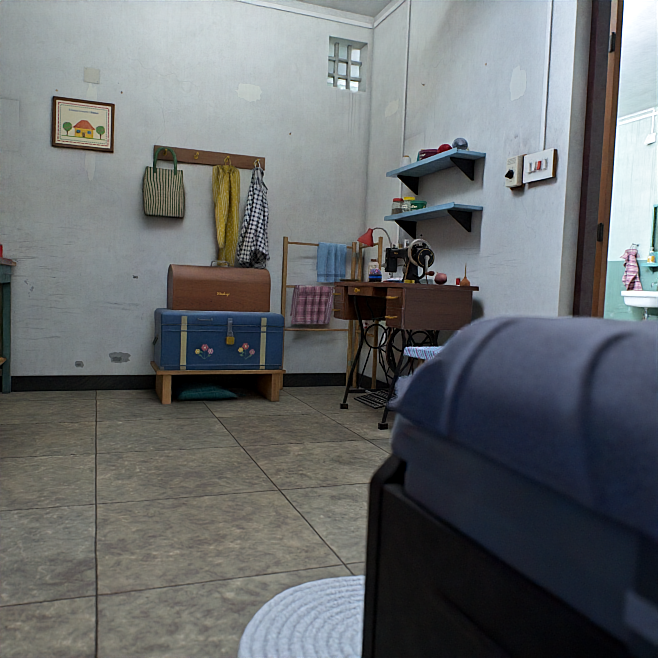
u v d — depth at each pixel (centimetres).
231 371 371.7
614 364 47.4
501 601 55.7
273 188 426.8
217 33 404.6
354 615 133.5
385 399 346.6
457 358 65.5
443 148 324.5
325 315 441.6
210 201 412.2
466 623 60.1
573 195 260.6
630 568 43.7
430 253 320.4
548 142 269.1
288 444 281.1
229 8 406.0
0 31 360.0
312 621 130.6
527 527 54.1
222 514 191.9
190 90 401.6
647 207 622.2
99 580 145.9
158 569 153.0
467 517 63.1
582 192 260.6
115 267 394.3
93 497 201.5
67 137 376.5
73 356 389.7
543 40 272.5
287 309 437.6
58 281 383.0
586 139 258.7
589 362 49.1
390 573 76.6
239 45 410.3
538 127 275.4
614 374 46.7
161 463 243.0
